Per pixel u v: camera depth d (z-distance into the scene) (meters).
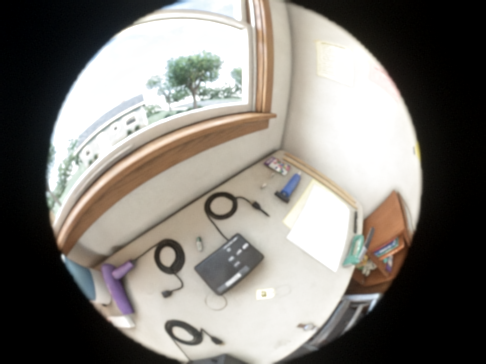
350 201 0.367
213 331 0.085
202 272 0.201
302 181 0.501
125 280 0.138
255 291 0.198
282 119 0.586
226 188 0.482
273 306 0.151
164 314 0.099
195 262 0.265
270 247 0.298
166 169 0.283
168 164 0.280
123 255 0.214
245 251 0.245
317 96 0.360
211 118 0.352
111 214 0.190
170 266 0.235
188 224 0.360
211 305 0.163
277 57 0.253
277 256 0.273
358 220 0.285
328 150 0.487
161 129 0.253
